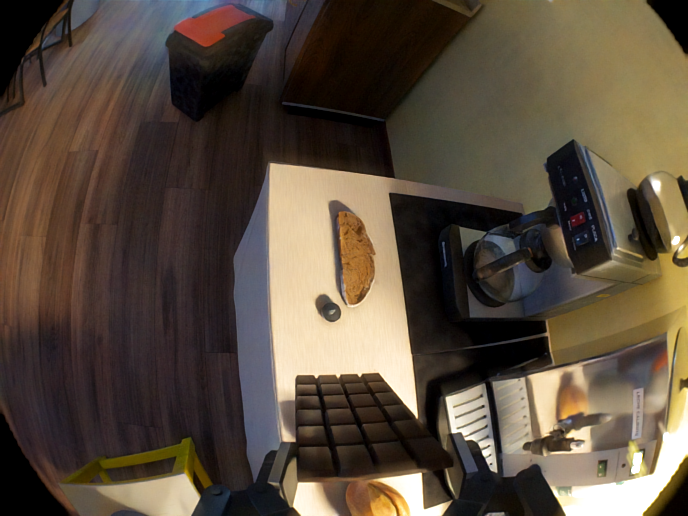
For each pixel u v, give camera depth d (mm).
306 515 501
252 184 1505
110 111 1318
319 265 676
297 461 147
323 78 1464
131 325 1123
